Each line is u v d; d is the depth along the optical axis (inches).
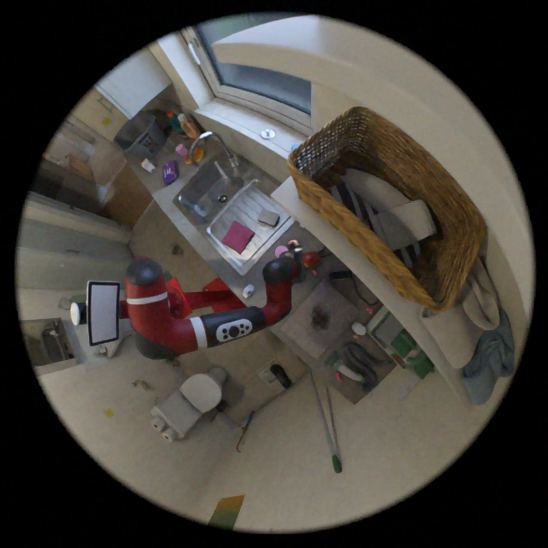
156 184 43.82
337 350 34.24
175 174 41.41
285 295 22.72
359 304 34.29
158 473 26.11
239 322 18.99
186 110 33.01
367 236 8.45
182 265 79.60
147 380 56.63
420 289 7.70
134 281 12.30
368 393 32.30
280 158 27.80
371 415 25.83
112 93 13.91
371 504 8.33
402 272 8.04
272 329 36.38
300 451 29.82
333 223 11.84
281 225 37.60
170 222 82.51
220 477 33.91
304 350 35.18
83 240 53.57
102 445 20.47
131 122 39.12
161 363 70.67
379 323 28.67
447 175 7.75
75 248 46.59
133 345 64.35
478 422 7.35
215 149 41.63
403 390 24.25
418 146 8.13
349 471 16.83
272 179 38.51
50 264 34.01
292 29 2.03
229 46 2.36
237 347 73.41
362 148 12.30
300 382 65.73
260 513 14.82
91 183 78.59
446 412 13.20
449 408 13.26
